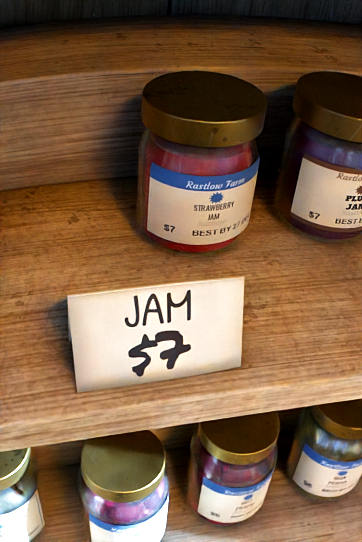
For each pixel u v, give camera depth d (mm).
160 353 335
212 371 349
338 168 375
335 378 359
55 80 369
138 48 400
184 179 353
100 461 563
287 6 465
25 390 332
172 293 319
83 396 333
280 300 388
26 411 324
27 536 624
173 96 338
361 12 479
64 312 365
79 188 434
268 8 464
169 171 352
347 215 402
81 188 434
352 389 370
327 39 448
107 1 428
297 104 367
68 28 419
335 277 406
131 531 593
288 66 403
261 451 588
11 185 423
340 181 382
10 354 344
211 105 335
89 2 425
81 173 432
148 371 339
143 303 317
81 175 433
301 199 402
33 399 329
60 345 351
